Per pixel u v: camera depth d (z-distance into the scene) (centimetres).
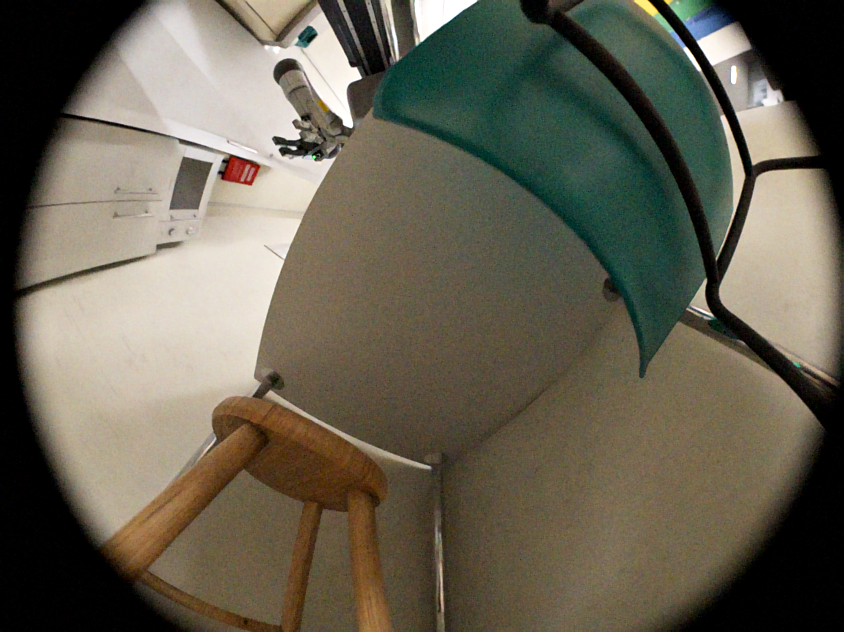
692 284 14.9
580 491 25.1
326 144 37.6
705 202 9.9
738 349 10.3
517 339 44.3
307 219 35.0
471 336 43.8
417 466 62.0
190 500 5.3
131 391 17.7
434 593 19.8
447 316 42.2
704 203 10.0
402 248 37.5
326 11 16.1
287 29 24.5
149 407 20.0
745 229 13.1
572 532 19.9
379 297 40.7
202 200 57.3
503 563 23.3
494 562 24.7
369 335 43.6
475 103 10.1
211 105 29.8
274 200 149.2
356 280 39.4
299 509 30.0
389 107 9.8
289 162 89.1
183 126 26.0
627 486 18.7
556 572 15.3
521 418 51.7
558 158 10.6
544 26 6.7
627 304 12.2
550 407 45.7
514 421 53.1
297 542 16.0
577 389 41.8
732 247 8.9
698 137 7.2
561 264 38.5
